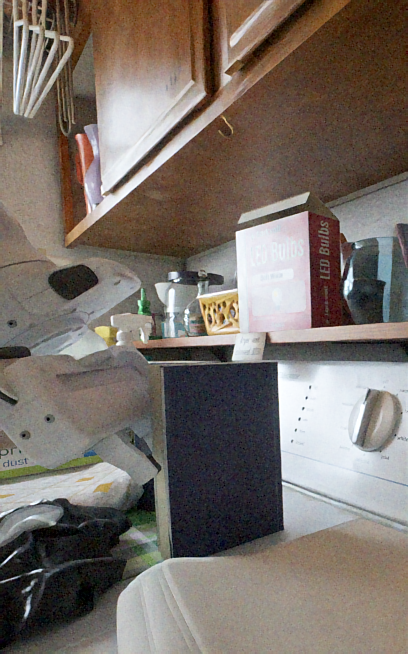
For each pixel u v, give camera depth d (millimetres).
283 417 708
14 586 304
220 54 564
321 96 560
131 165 795
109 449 349
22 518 371
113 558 357
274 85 516
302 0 422
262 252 757
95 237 1227
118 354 415
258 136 663
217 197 923
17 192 1216
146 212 1015
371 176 823
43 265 357
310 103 576
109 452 349
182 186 858
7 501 470
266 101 570
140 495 512
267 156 731
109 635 299
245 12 478
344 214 939
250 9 470
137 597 291
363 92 553
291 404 706
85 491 494
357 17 412
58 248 1285
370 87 543
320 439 626
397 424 539
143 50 696
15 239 353
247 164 762
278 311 742
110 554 377
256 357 725
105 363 392
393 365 584
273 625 273
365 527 438
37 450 290
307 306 699
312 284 696
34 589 303
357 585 324
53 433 291
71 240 1226
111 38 803
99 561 346
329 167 779
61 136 1249
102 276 349
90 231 1123
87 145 1220
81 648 286
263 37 472
